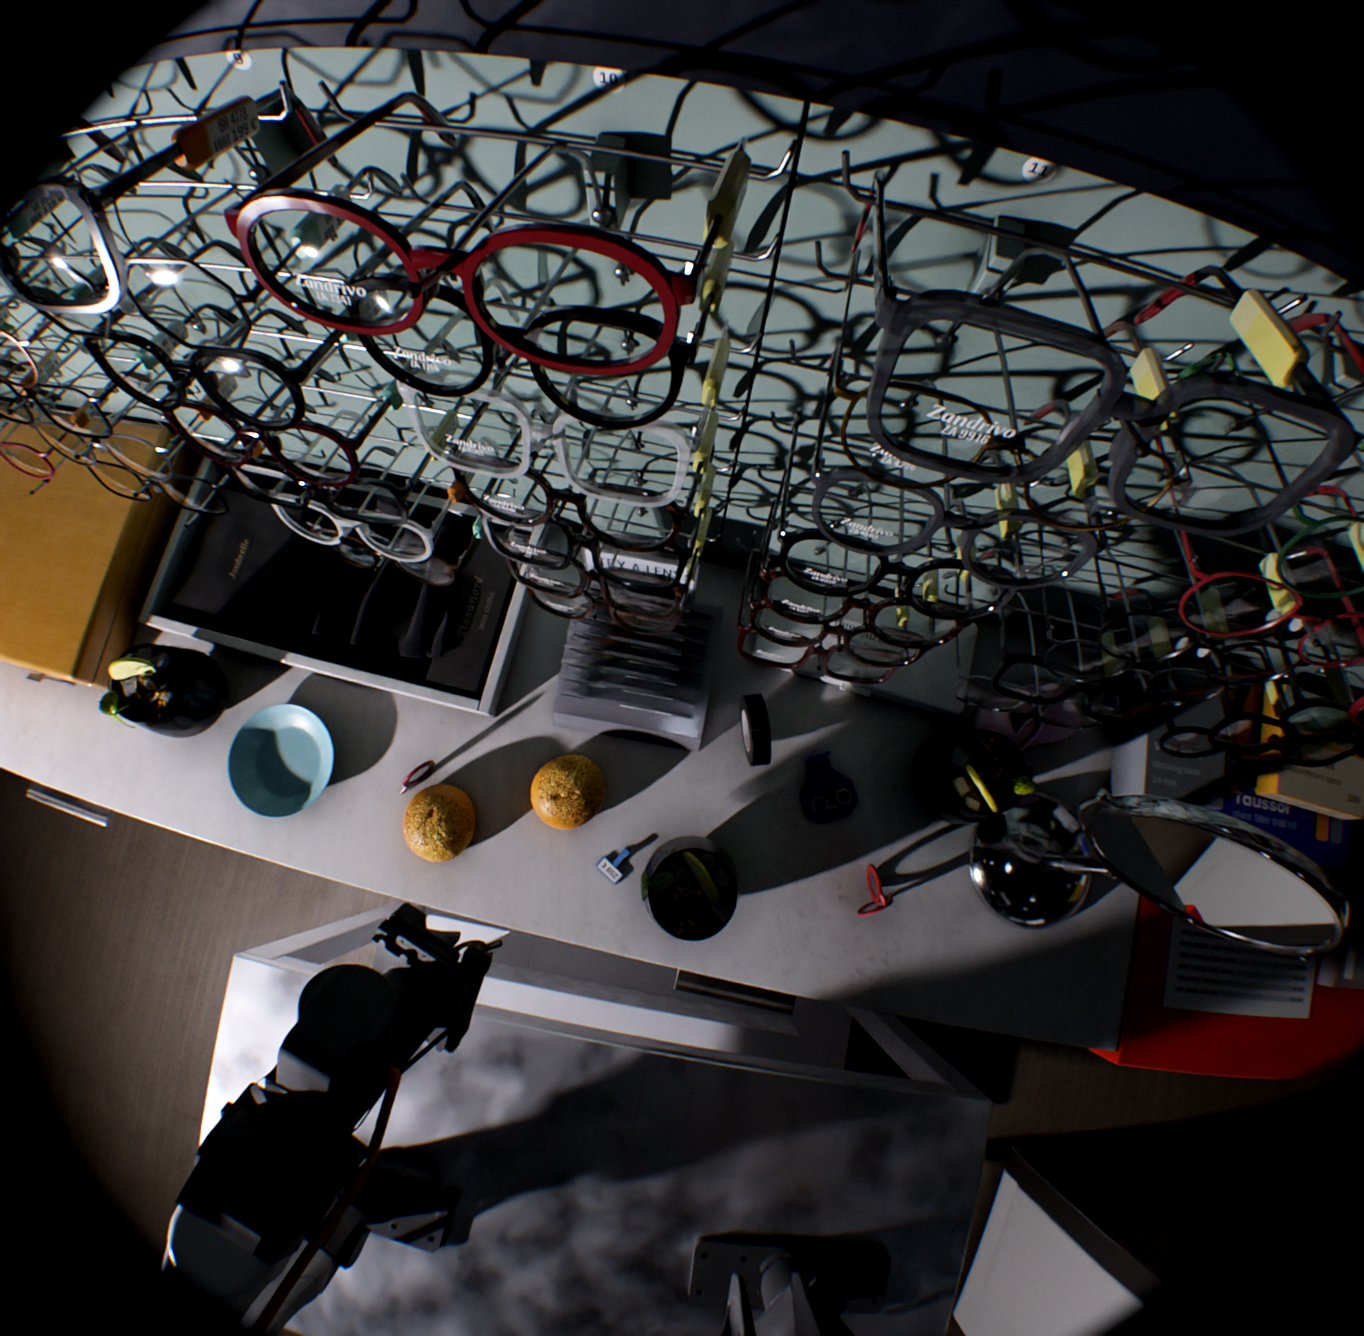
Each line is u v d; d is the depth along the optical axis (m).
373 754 0.719
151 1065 1.315
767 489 0.590
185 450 0.760
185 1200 0.325
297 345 0.522
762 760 0.673
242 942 1.380
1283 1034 0.664
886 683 0.714
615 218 0.311
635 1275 0.628
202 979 1.361
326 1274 0.486
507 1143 0.656
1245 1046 0.662
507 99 0.283
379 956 0.498
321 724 0.706
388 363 0.261
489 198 0.343
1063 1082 1.345
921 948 0.686
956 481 0.509
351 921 0.954
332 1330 0.602
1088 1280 0.904
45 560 0.687
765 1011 1.172
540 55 0.236
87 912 1.381
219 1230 0.324
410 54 0.266
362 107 0.297
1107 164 0.225
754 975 0.678
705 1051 0.712
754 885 0.697
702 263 0.171
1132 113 0.203
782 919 0.690
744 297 0.378
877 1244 0.638
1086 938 0.689
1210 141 0.200
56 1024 1.322
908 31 0.200
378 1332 0.605
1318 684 0.696
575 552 0.425
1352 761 0.647
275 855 0.694
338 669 0.709
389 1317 0.610
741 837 0.707
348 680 0.727
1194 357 0.330
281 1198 0.340
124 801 0.702
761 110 0.266
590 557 0.655
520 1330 0.612
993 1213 1.236
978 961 0.683
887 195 0.292
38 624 0.671
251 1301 0.327
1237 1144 1.305
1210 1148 1.306
